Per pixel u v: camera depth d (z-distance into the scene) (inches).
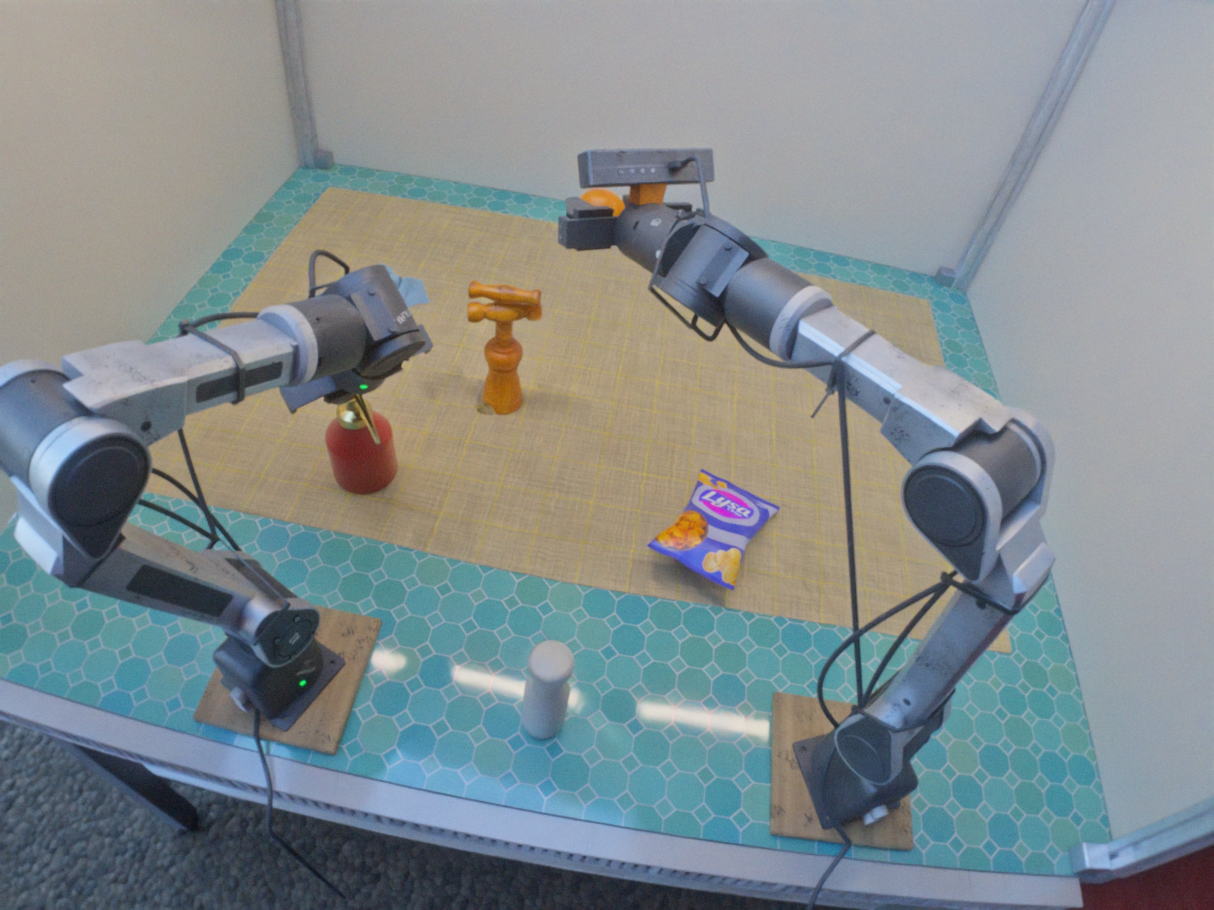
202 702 26.54
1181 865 29.81
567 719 28.72
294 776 25.84
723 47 43.96
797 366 19.96
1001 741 30.22
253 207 47.41
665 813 26.79
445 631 30.47
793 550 35.56
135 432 15.27
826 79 44.51
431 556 32.73
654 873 26.79
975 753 29.74
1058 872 26.60
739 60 44.43
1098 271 36.68
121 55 31.32
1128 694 28.99
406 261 46.39
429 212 50.39
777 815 26.82
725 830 26.62
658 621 32.14
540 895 49.82
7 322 28.33
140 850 47.21
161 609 18.80
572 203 27.59
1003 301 47.11
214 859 47.85
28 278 29.05
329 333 19.66
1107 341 35.12
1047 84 42.14
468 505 34.76
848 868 26.24
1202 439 27.45
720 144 48.85
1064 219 40.72
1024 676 32.49
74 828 47.17
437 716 28.07
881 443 41.26
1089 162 38.60
